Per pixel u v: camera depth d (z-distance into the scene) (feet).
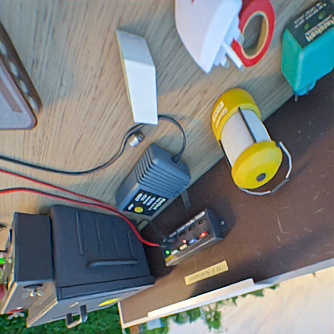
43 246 1.033
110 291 1.192
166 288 1.611
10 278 1.003
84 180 1.061
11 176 0.891
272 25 0.624
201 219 1.199
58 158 0.882
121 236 1.465
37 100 0.637
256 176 0.831
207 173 1.338
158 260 1.696
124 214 1.542
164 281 1.631
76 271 1.083
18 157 0.817
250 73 0.801
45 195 1.048
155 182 1.062
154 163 0.931
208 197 1.327
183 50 0.652
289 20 0.670
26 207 1.111
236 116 0.802
